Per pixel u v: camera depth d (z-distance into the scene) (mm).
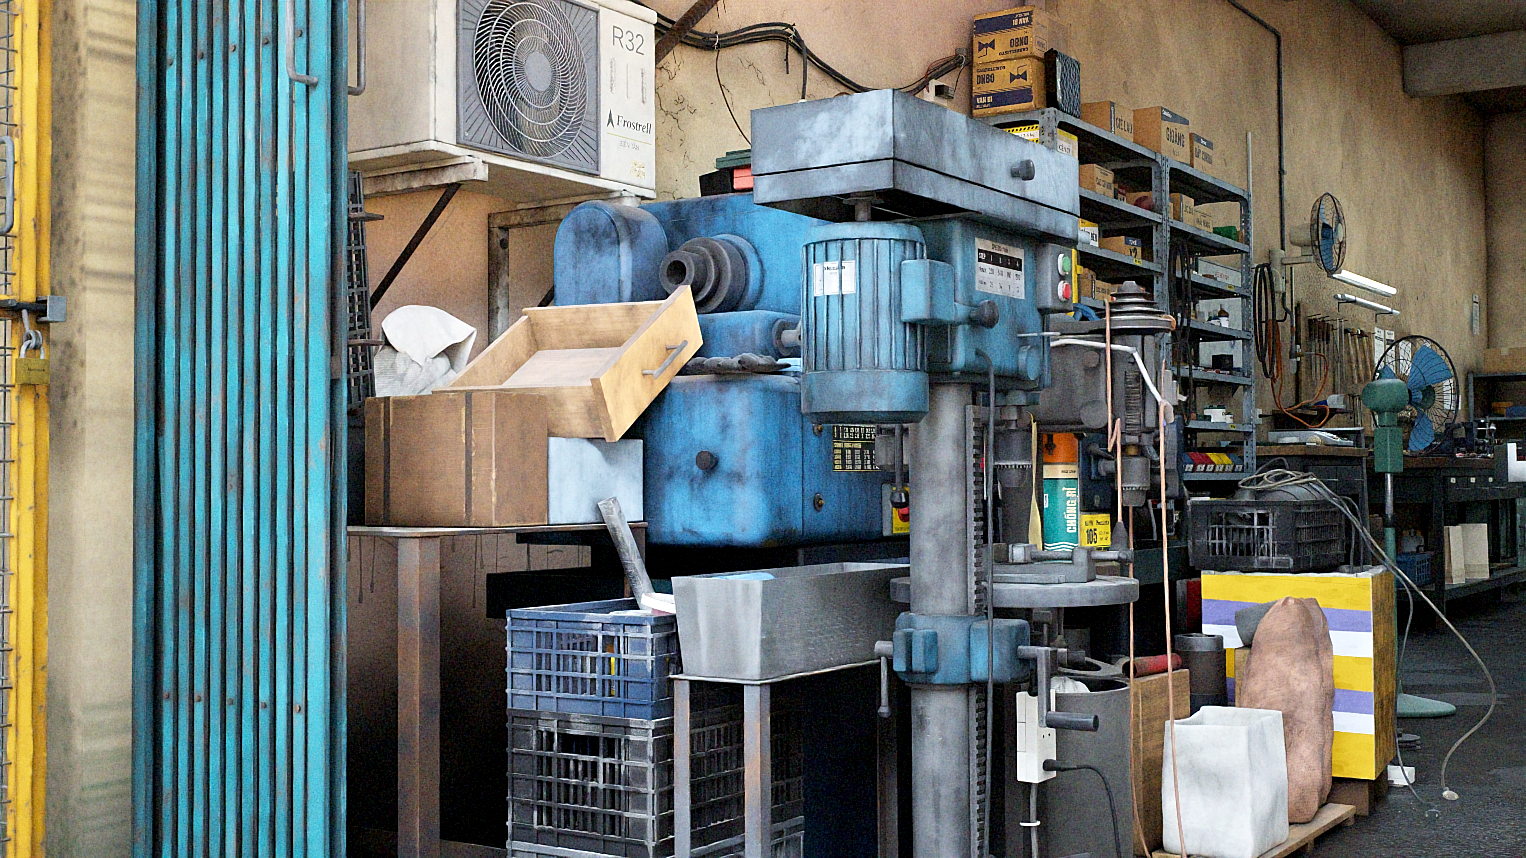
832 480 2881
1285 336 8564
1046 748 2690
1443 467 8244
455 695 3611
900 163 2016
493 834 3697
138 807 2418
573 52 3393
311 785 2227
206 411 2368
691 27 4227
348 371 2708
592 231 3045
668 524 2770
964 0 5684
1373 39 10175
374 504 2607
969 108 5694
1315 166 9085
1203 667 3791
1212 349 7613
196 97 2449
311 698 2231
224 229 2360
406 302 3522
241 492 2331
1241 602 3937
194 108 2405
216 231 2362
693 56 4388
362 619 3399
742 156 3075
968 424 2260
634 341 2671
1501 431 12738
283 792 2257
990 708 2147
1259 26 8339
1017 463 2448
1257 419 8047
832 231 2075
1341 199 9496
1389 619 4076
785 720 2583
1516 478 4036
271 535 2287
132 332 2451
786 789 2598
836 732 2910
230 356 2339
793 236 3041
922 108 2061
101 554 2400
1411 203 10870
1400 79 10710
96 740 2386
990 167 2212
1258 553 3933
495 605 3020
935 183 2088
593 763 2606
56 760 2402
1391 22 10217
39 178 2319
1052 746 2709
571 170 3400
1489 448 9725
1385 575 4027
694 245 3058
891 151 2001
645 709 2324
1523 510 11546
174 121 2420
